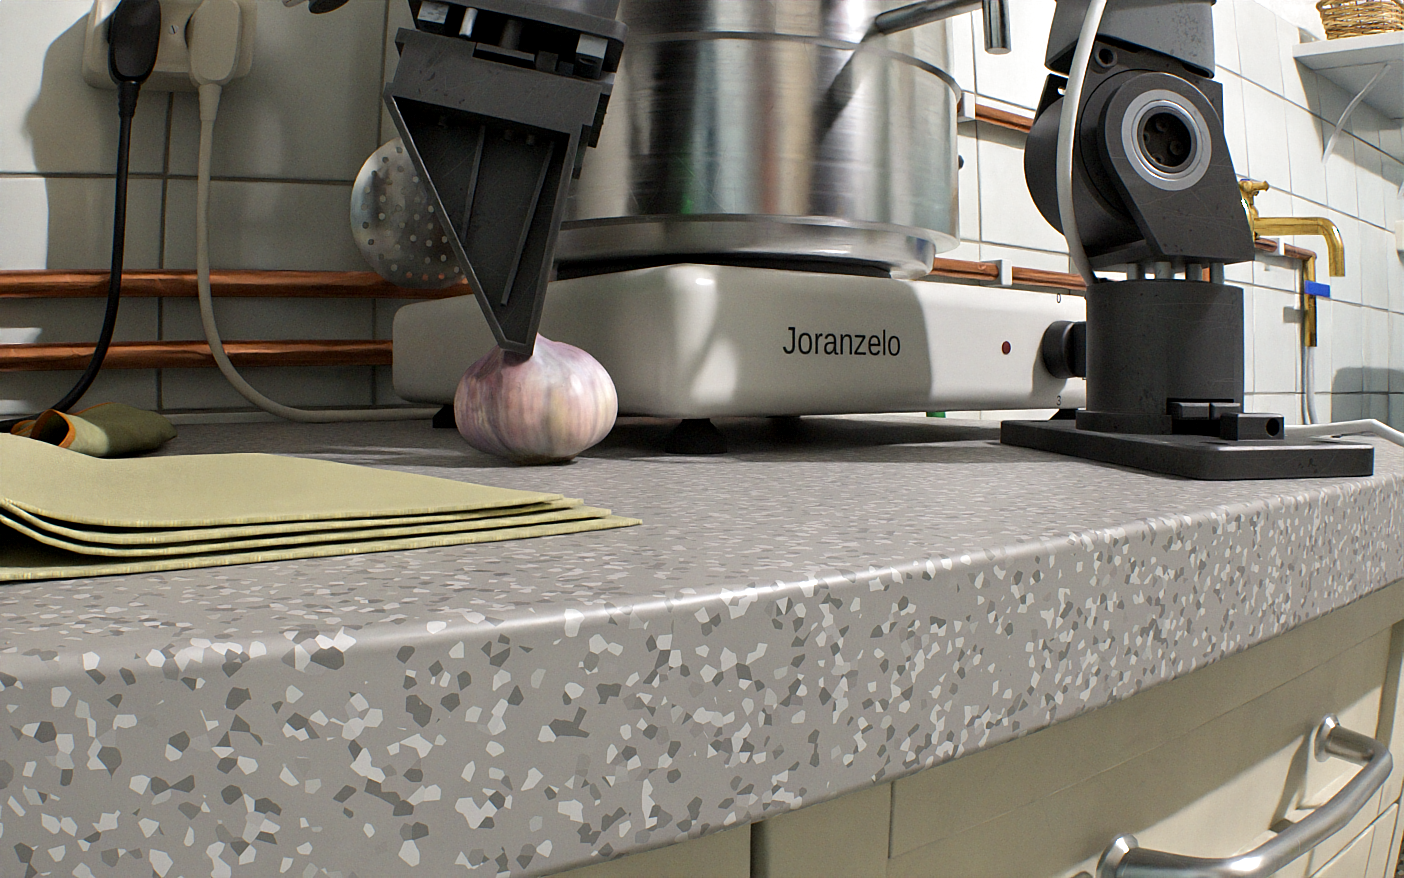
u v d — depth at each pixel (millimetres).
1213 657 256
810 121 503
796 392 437
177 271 653
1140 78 369
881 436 557
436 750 141
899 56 523
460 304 560
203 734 123
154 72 617
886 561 190
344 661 133
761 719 172
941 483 322
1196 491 292
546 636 150
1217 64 1408
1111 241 419
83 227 632
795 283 436
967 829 277
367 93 742
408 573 176
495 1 340
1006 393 511
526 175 371
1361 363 1735
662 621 161
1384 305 1808
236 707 125
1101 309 405
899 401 472
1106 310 402
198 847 122
